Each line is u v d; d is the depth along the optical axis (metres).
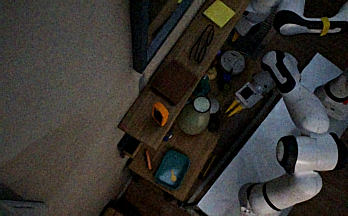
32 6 0.298
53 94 0.438
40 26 0.326
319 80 1.871
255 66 1.777
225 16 1.051
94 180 1.066
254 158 1.691
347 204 2.418
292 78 1.145
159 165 1.561
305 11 2.900
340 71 1.903
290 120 1.777
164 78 0.956
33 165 0.515
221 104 1.689
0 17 0.269
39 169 0.549
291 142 1.015
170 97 0.940
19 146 0.433
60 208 0.849
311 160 1.003
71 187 0.830
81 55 0.449
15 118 0.382
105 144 0.911
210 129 1.622
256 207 1.256
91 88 0.558
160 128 0.928
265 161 1.693
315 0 2.949
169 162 1.565
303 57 2.756
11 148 0.415
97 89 0.589
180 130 1.624
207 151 1.607
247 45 2.408
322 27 1.140
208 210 1.589
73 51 0.421
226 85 1.635
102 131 0.797
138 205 2.260
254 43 2.415
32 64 0.351
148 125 0.926
